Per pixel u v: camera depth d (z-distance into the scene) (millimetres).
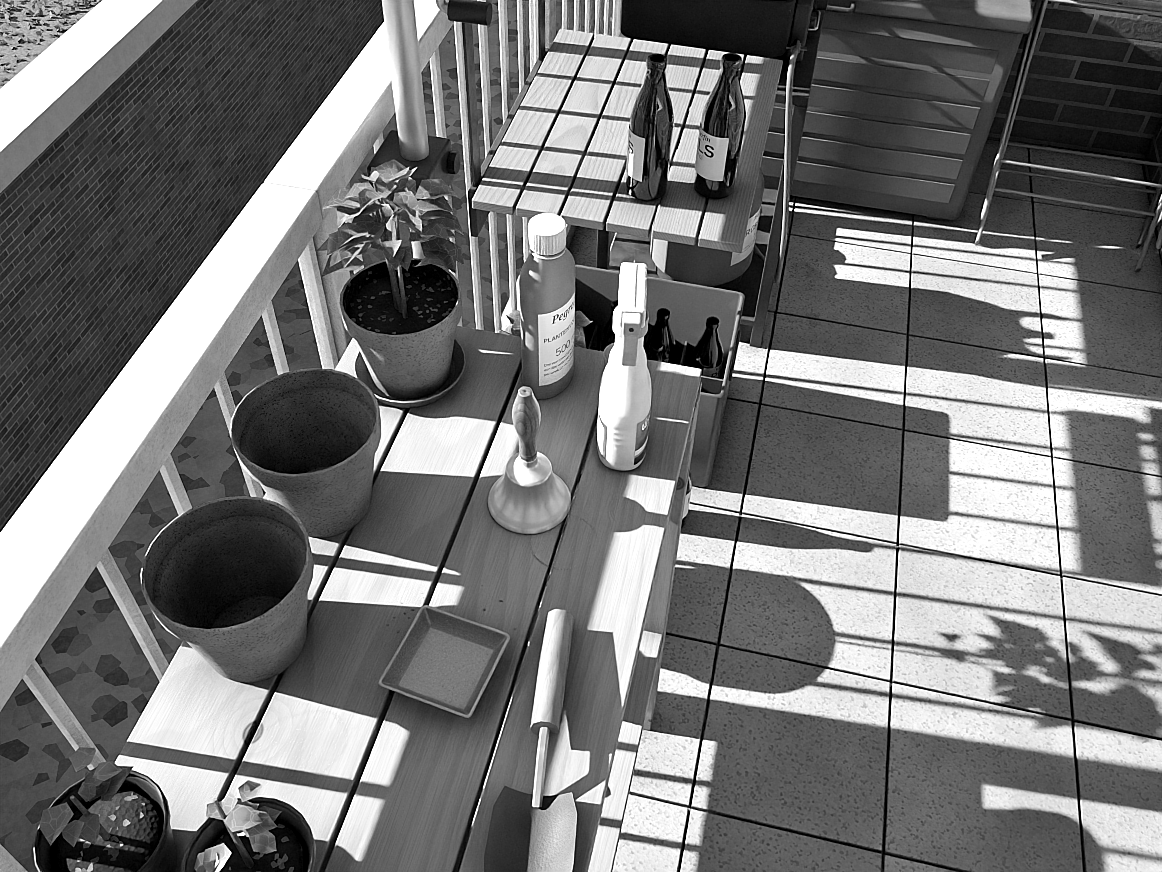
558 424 1140
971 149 2535
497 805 843
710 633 1895
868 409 2271
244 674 912
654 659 1518
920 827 1669
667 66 1802
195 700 917
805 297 2509
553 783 874
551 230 1022
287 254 1036
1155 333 2451
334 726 904
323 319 1220
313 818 851
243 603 976
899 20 2355
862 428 2233
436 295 1136
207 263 996
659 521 1056
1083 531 2064
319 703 918
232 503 916
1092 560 2019
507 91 1800
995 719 1795
